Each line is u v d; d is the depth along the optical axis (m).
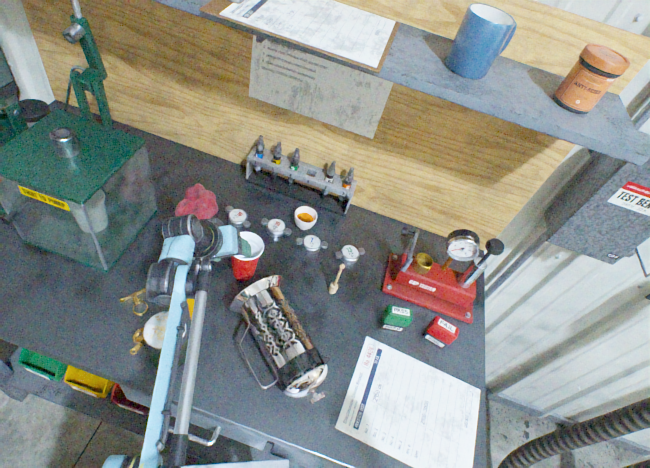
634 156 0.648
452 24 0.779
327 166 1.114
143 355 0.795
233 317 0.885
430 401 0.849
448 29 0.787
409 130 0.966
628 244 0.923
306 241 1.041
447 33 0.793
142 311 0.853
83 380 1.396
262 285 0.809
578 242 0.958
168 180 1.107
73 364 0.770
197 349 0.487
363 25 0.743
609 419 1.184
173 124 1.163
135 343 0.807
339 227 1.122
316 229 1.100
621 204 0.857
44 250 0.898
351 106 0.963
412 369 0.888
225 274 0.951
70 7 0.986
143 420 1.358
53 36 1.062
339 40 0.682
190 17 0.918
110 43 1.028
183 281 0.549
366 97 0.936
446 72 0.694
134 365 0.780
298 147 1.096
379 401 0.827
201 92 1.056
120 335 0.811
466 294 0.971
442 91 0.660
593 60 0.632
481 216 1.088
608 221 0.895
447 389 0.874
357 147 1.042
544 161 0.926
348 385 0.839
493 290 1.285
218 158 1.204
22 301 0.816
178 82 1.054
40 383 1.367
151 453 0.445
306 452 0.750
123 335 0.813
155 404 0.468
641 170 0.793
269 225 1.050
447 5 0.759
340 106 0.971
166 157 1.163
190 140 1.189
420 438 0.796
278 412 0.777
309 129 1.044
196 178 1.133
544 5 0.721
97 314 0.830
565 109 0.694
